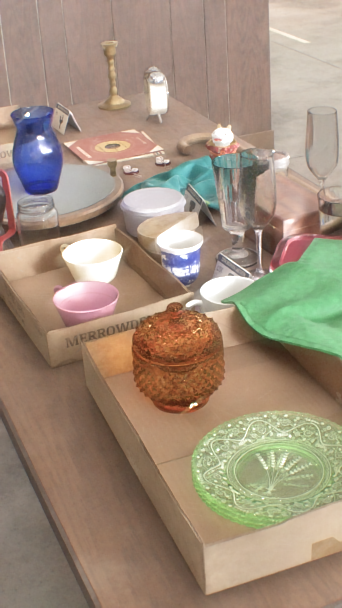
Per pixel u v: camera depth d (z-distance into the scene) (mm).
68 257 1538
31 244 1578
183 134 2233
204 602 924
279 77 5444
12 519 2164
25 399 1269
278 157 1805
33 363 1350
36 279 1581
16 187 1875
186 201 1782
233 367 1296
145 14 3821
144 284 1542
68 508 1064
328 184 3904
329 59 5769
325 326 1275
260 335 1353
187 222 1646
